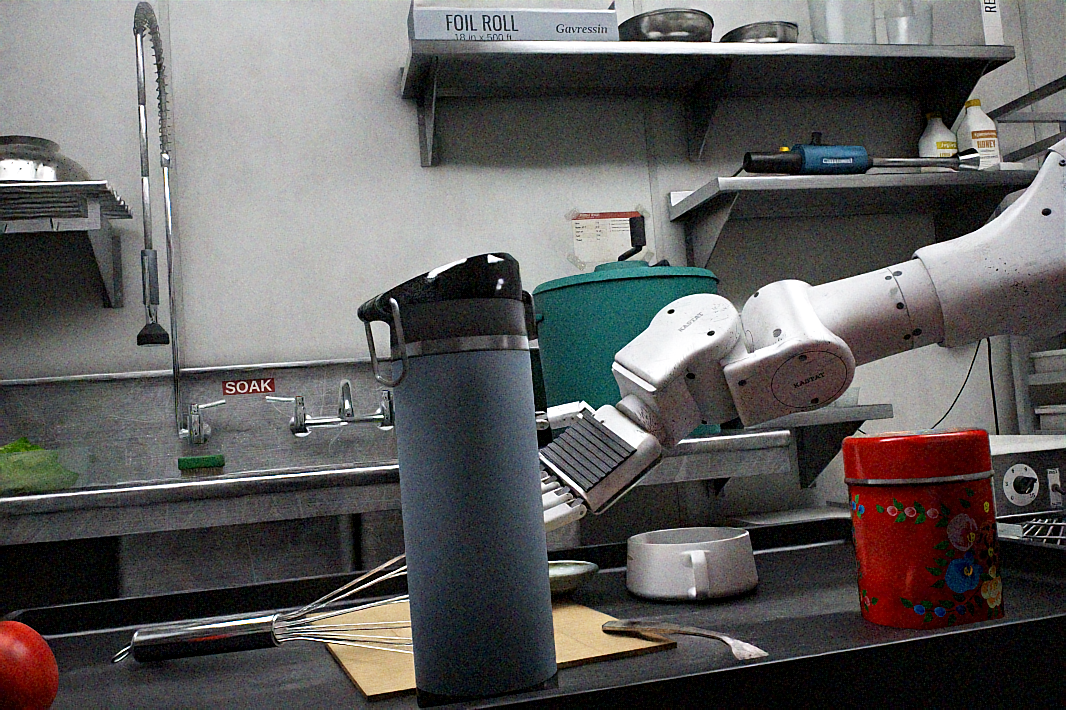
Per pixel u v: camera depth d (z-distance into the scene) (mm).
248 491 1704
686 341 831
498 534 510
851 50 2376
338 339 2352
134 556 1694
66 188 1942
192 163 2315
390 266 2393
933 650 516
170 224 2217
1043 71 2849
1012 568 796
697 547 793
